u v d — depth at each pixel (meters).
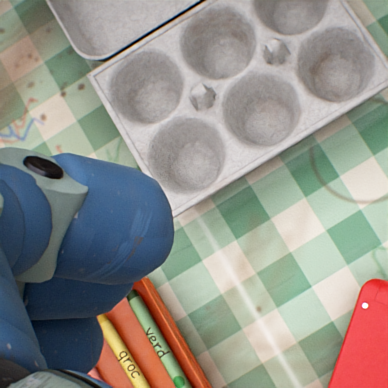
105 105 0.585
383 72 0.560
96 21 0.630
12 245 0.090
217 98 0.574
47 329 0.130
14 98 0.633
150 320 0.582
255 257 0.589
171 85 0.611
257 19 0.579
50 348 0.130
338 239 0.583
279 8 0.608
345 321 0.574
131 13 0.626
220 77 0.607
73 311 0.123
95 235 0.102
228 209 0.597
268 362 0.578
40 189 0.095
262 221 0.592
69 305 0.121
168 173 0.594
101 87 0.588
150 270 0.109
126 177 0.106
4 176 0.092
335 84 0.594
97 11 0.631
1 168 0.094
